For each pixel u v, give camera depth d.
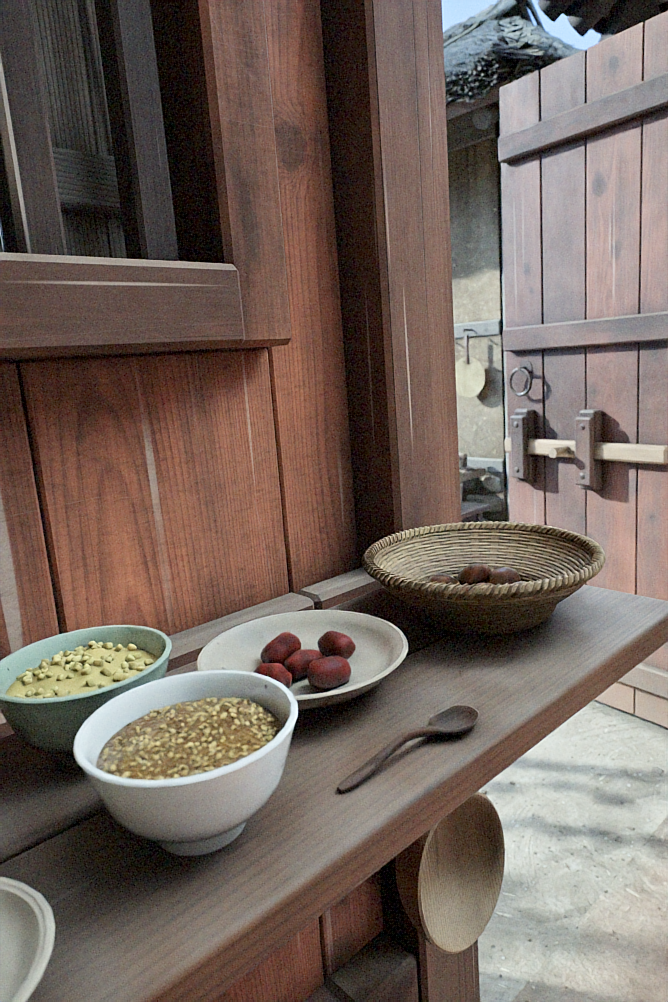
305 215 0.715
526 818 1.869
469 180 4.067
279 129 0.683
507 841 1.787
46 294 0.484
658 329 1.961
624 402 2.121
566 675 0.486
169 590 0.643
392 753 0.390
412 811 0.361
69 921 0.298
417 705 0.459
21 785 0.402
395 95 0.698
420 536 0.690
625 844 1.747
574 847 1.749
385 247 0.710
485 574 0.636
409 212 0.728
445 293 0.781
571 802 1.921
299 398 0.732
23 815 0.374
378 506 0.781
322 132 0.720
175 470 0.636
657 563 2.126
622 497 2.182
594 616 0.587
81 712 0.382
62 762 0.422
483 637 0.561
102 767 0.329
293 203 0.703
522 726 0.431
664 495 2.070
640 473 2.119
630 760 2.093
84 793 0.389
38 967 0.251
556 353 2.284
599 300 2.129
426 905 0.795
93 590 0.593
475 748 0.405
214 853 0.333
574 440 2.286
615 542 2.230
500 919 1.545
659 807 1.875
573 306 2.204
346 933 0.864
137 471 0.610
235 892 0.307
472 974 0.956
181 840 0.311
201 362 0.644
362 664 0.500
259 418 0.696
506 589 0.505
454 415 0.813
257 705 0.374
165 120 0.636
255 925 0.294
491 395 4.229
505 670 0.500
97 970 0.272
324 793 0.373
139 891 0.312
